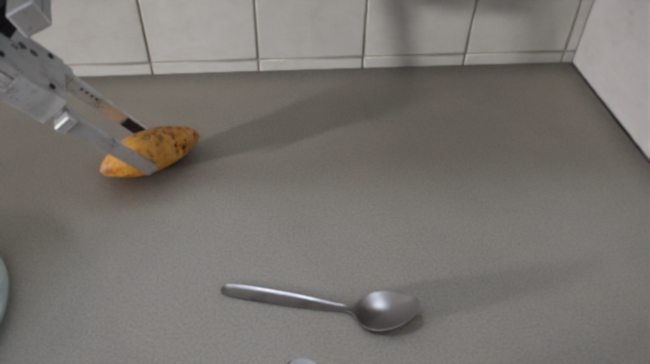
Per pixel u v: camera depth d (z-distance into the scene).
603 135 0.724
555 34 0.827
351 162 0.677
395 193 0.638
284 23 0.781
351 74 0.824
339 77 0.817
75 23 0.756
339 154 0.688
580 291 0.540
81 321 0.507
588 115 0.757
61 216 0.603
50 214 0.605
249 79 0.810
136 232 0.588
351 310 0.517
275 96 0.779
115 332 0.499
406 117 0.747
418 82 0.811
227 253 0.569
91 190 0.634
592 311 0.523
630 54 0.720
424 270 0.557
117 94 0.777
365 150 0.694
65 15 0.748
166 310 0.517
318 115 0.747
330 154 0.687
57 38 0.768
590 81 0.816
